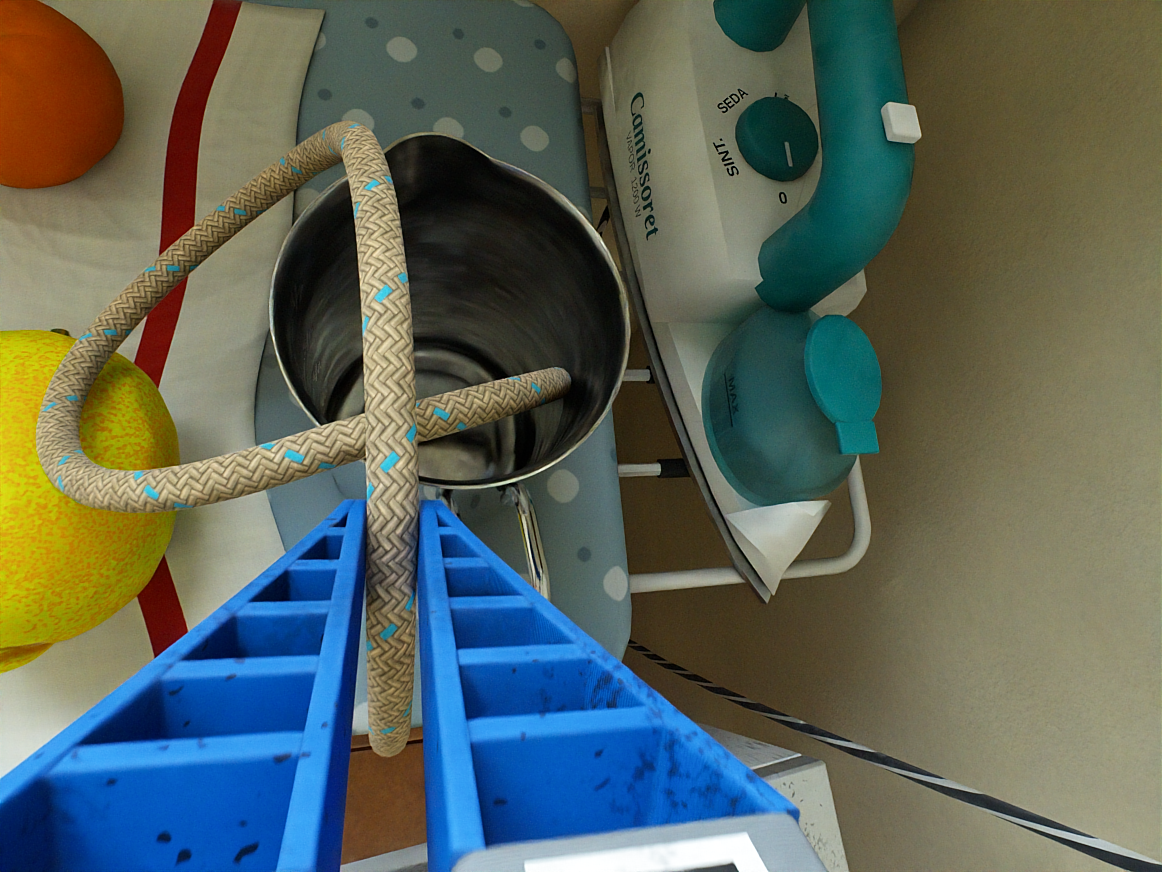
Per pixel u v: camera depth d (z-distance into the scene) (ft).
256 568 0.823
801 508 0.920
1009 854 1.219
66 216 0.862
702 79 0.986
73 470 0.499
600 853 0.175
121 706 0.214
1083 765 1.085
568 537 0.937
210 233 0.694
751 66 1.017
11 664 0.642
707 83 0.987
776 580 1.006
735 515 0.979
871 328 1.538
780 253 0.885
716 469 1.019
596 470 0.970
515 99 1.080
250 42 0.980
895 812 1.495
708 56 1.000
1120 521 1.023
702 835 0.184
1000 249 1.211
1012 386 1.195
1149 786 0.990
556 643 0.290
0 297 0.821
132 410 0.664
